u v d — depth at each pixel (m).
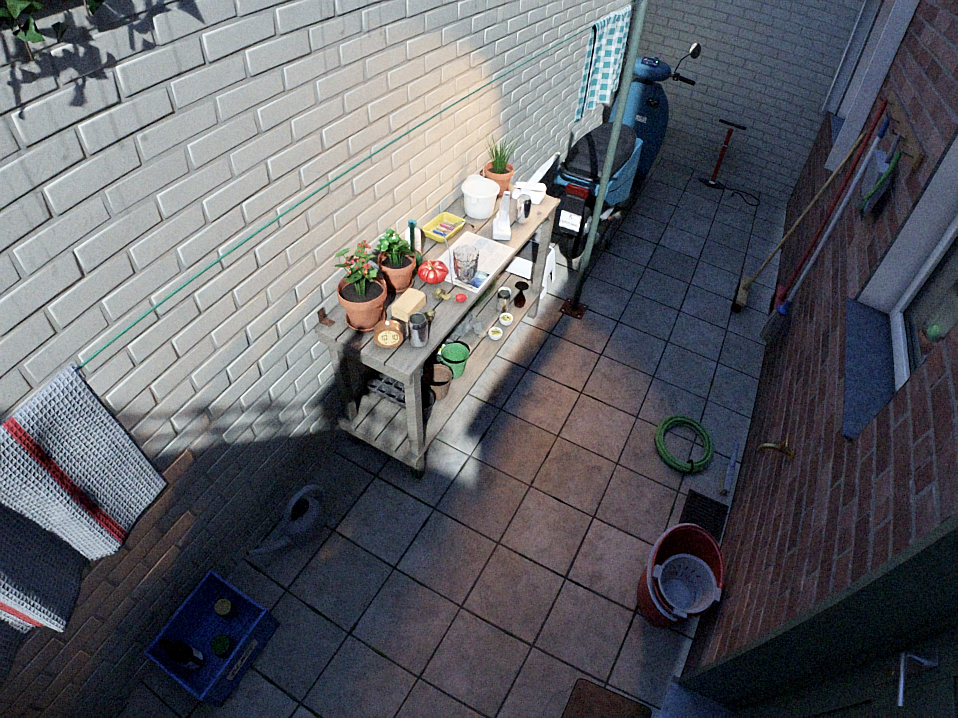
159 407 1.341
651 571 1.839
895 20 1.973
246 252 1.429
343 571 2.008
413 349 1.810
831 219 2.477
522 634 1.878
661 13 3.771
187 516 1.604
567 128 3.565
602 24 1.534
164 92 0.998
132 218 1.059
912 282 1.568
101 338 1.098
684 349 2.940
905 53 1.920
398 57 1.654
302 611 1.886
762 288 3.374
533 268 3.046
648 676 1.774
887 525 0.956
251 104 1.224
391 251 1.917
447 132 2.148
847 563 1.050
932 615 0.871
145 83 0.948
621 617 1.931
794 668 1.274
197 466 1.569
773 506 1.729
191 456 1.528
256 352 1.632
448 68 1.945
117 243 1.048
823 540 1.232
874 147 1.833
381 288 1.819
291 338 1.772
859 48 2.930
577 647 1.850
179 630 1.693
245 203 1.348
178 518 1.568
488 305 2.807
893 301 1.661
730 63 3.759
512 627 1.895
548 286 3.251
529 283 2.947
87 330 1.057
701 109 4.116
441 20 1.767
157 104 0.996
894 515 0.943
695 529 1.927
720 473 2.392
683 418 2.556
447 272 2.041
